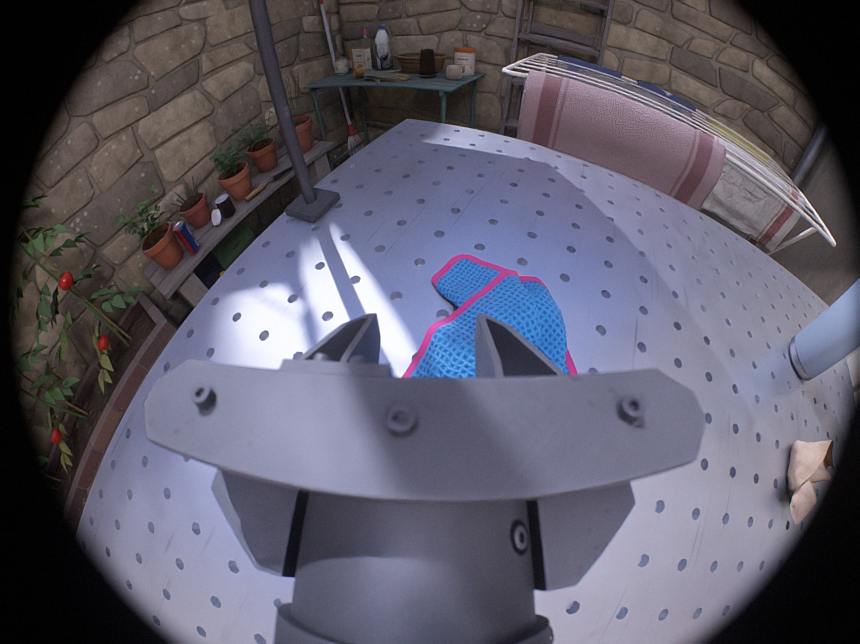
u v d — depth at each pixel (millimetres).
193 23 562
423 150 474
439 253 331
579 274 315
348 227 359
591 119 443
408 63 1187
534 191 405
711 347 257
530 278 287
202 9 546
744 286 312
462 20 1075
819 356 174
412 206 380
